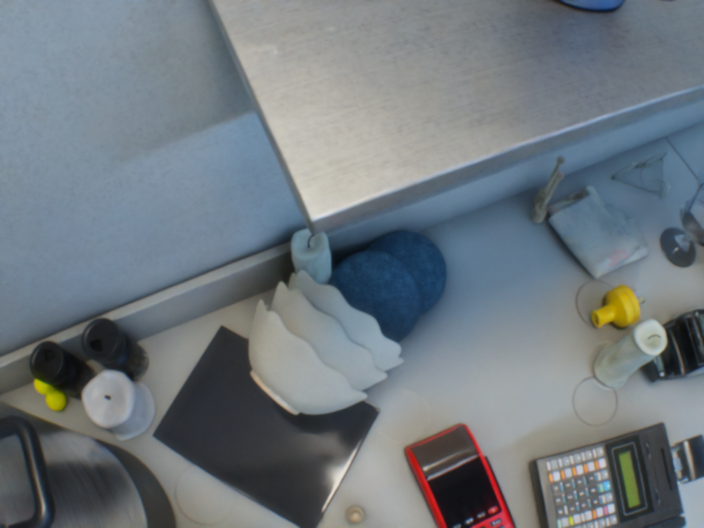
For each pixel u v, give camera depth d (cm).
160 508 51.1
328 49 23.5
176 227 51.6
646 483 50.0
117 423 53.1
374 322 50.5
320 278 60.6
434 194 65.1
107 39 30.5
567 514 50.6
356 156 20.4
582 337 64.3
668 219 72.5
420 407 60.9
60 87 31.7
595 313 62.4
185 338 65.3
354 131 21.0
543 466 53.7
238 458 57.3
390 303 60.9
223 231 55.8
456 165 20.2
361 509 53.1
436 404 61.0
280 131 21.1
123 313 58.3
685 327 60.4
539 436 58.6
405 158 20.4
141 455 58.1
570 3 25.1
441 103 21.7
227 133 43.6
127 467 49.6
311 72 22.8
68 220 43.3
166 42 33.1
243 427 59.1
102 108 35.2
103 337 54.9
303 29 24.3
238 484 55.9
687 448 50.2
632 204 73.7
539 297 67.1
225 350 63.5
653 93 22.4
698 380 60.5
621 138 73.2
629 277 68.1
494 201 73.5
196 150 43.7
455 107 21.6
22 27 26.3
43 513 24.2
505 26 24.4
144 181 44.0
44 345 54.4
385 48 23.5
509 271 68.9
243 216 55.0
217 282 60.8
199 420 59.4
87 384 55.2
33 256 44.8
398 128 21.1
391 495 56.1
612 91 22.3
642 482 50.2
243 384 61.5
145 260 53.9
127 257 52.1
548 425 59.2
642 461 51.2
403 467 57.6
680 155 78.5
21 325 53.0
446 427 59.7
